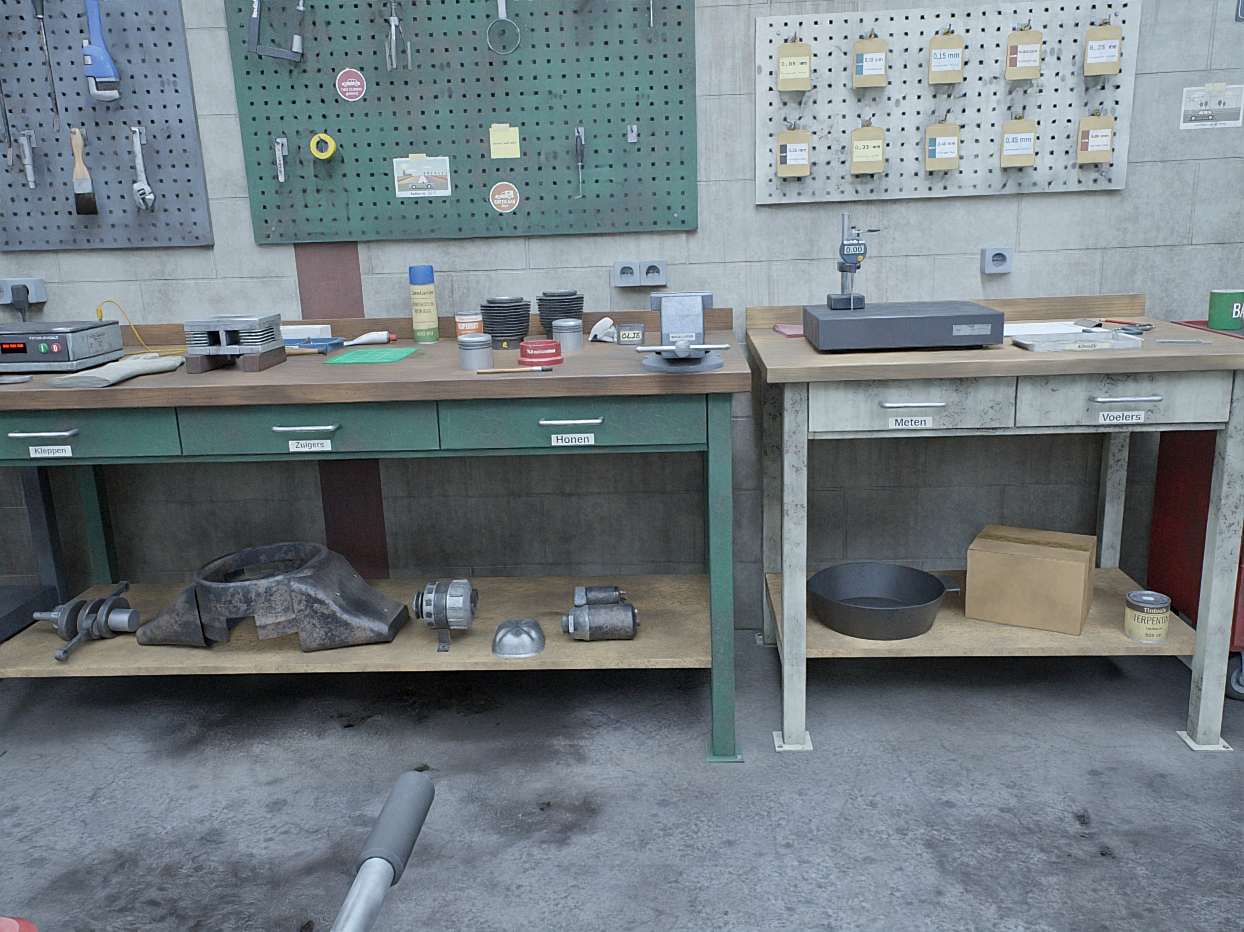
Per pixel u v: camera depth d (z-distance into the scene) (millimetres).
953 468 2956
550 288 2890
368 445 2252
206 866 2070
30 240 2912
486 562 3097
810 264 2838
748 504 3012
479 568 3103
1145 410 2199
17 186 2878
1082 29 2646
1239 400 2184
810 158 2752
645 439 2218
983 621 2549
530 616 2680
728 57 2721
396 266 2897
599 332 2727
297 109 2789
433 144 2793
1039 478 2950
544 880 1983
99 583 3051
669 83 2725
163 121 2815
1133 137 2720
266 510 3092
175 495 3095
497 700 2715
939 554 3019
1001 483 2959
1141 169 2738
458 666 2428
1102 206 2765
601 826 2147
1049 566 2444
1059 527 2982
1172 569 2779
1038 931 1806
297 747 2516
